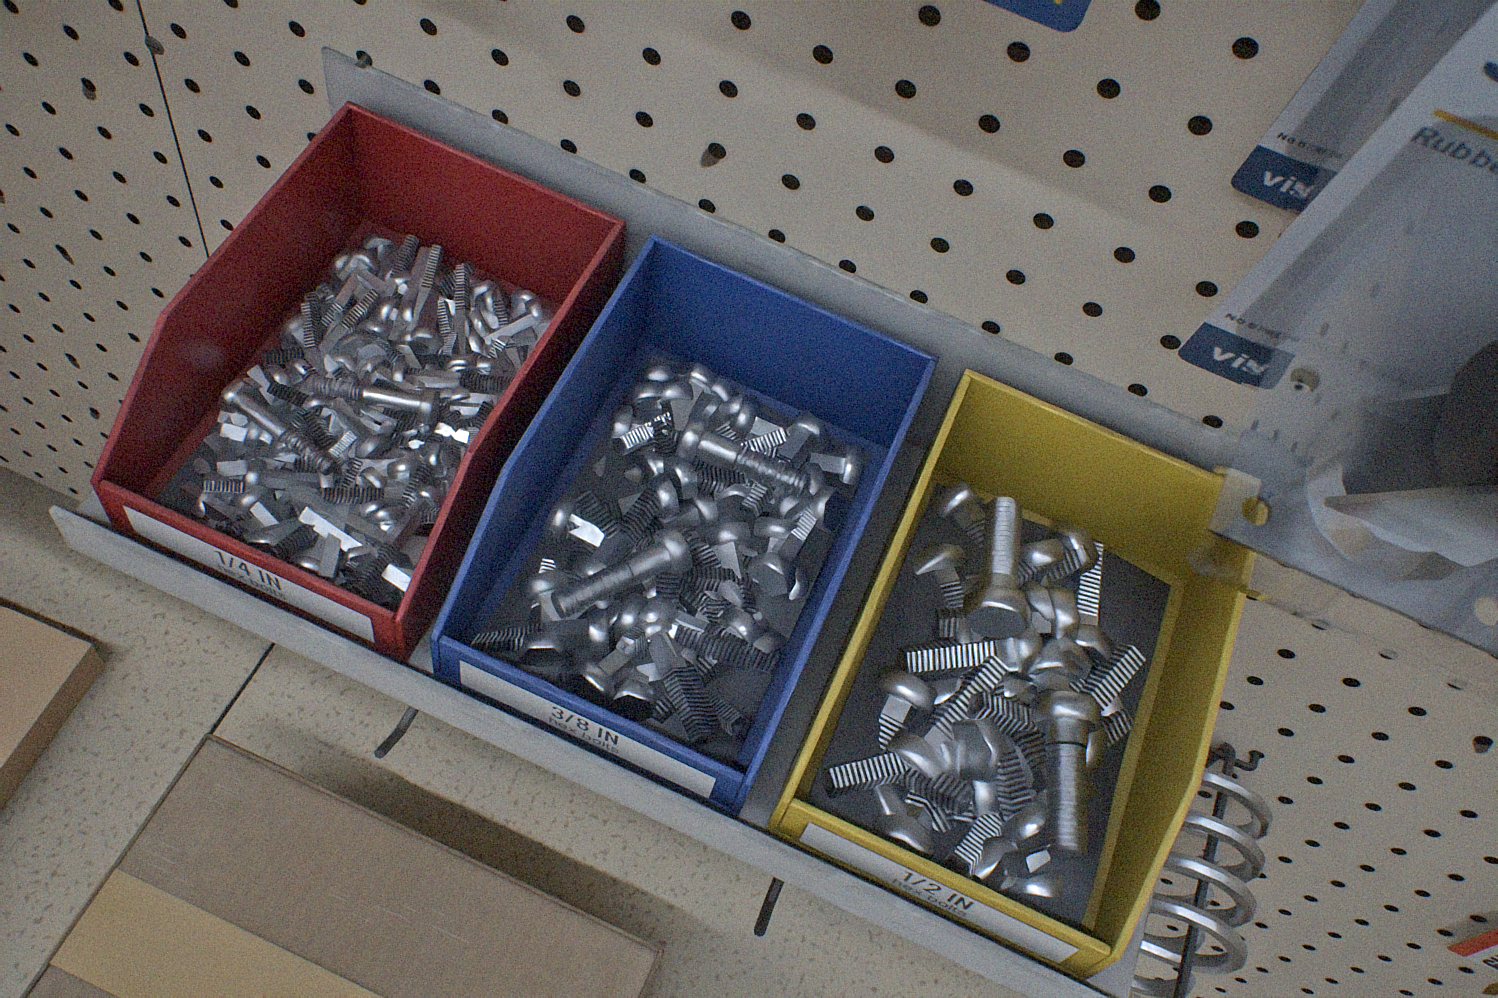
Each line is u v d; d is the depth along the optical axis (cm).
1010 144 39.0
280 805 69.8
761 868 42.8
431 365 48.1
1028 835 41.8
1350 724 54.2
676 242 47.2
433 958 67.2
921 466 46.2
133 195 59.2
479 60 44.7
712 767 40.2
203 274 42.6
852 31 38.1
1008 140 38.9
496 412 41.6
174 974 65.1
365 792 83.8
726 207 45.4
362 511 44.6
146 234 61.3
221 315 44.6
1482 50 20.8
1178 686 44.2
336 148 47.2
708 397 49.2
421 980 66.6
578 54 42.8
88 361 73.7
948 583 46.8
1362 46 30.3
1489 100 21.7
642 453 47.5
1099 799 43.9
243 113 51.8
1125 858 41.8
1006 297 43.6
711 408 49.1
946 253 43.2
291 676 86.8
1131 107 36.5
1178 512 46.3
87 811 80.8
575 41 42.4
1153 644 47.1
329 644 42.4
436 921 68.1
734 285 46.2
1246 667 54.0
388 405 45.5
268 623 43.1
